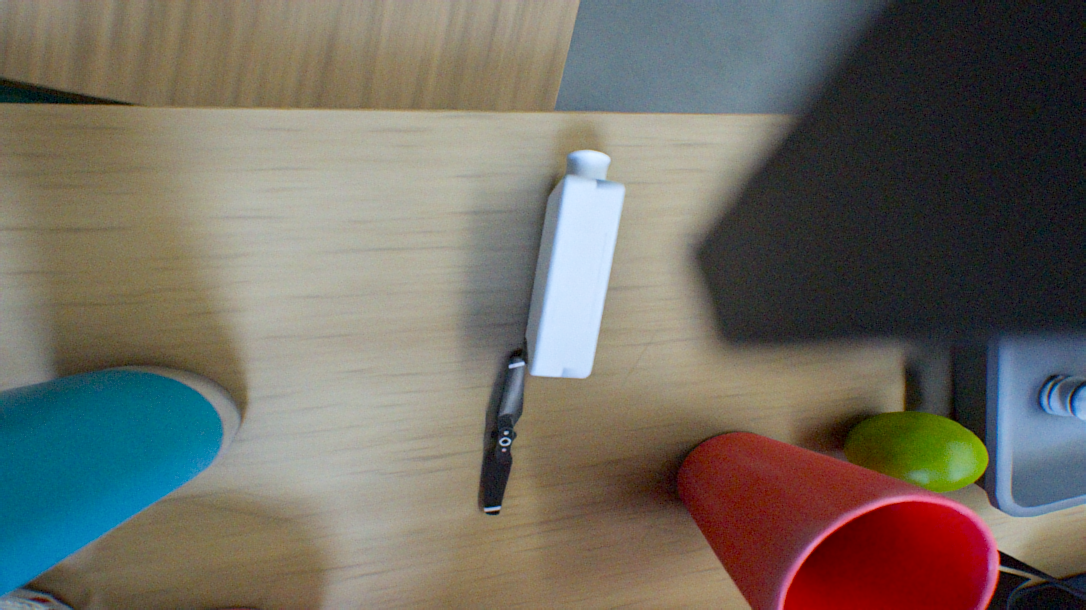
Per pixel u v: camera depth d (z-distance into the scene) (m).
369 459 0.199
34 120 0.157
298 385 0.188
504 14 0.288
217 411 0.164
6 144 0.157
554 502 0.221
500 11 0.288
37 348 0.168
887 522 0.187
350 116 0.177
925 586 0.170
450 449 0.206
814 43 1.111
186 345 0.178
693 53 1.054
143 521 0.185
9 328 0.165
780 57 1.099
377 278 0.188
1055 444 0.280
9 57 0.243
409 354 0.196
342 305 0.187
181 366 0.179
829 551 0.202
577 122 0.194
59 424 0.113
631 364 0.218
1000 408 0.224
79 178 0.162
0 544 0.090
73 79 0.250
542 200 0.197
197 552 0.191
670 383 0.223
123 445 0.123
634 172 0.203
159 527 0.186
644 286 0.213
